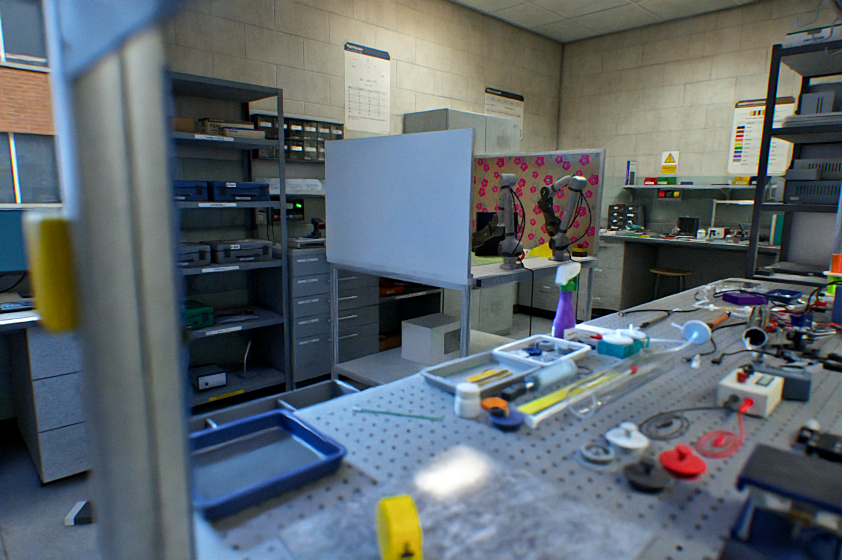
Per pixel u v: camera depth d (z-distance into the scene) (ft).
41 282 1.034
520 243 8.672
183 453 1.089
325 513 1.874
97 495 1.077
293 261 10.041
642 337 3.895
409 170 8.180
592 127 17.530
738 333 4.459
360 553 1.670
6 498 6.975
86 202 0.912
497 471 2.174
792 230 8.925
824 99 7.484
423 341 10.267
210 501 1.791
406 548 1.531
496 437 2.493
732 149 14.628
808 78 8.475
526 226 11.698
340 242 9.581
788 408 2.890
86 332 0.990
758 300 5.625
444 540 1.738
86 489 7.211
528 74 16.903
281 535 1.751
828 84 8.379
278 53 10.991
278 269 10.450
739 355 3.841
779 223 12.407
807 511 1.860
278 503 1.941
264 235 11.312
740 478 1.707
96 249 0.932
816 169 7.292
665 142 15.900
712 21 14.659
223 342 10.991
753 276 7.705
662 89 15.803
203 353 10.726
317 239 10.675
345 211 9.383
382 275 8.966
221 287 10.805
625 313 5.033
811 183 7.306
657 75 15.865
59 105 0.954
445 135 7.606
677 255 15.878
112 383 0.978
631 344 3.774
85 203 0.912
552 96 17.976
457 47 14.556
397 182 8.393
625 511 1.926
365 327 11.487
